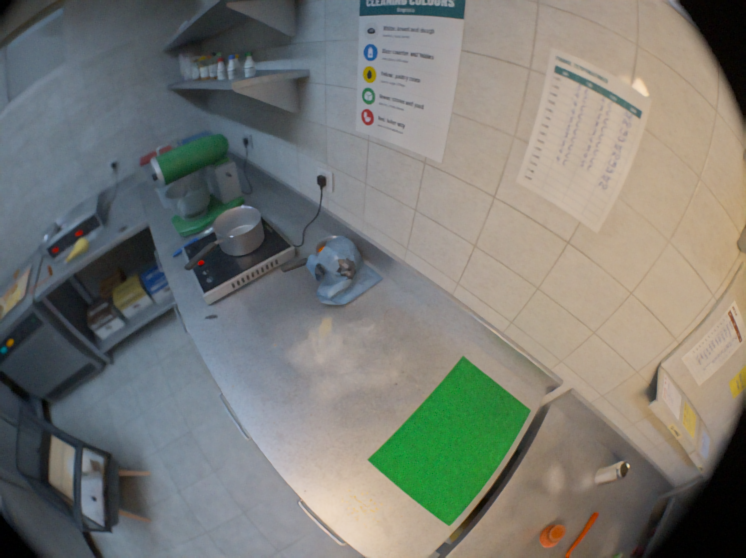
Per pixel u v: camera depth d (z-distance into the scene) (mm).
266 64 884
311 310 858
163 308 1642
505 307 642
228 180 1162
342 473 512
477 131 482
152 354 1575
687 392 163
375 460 533
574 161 345
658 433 240
